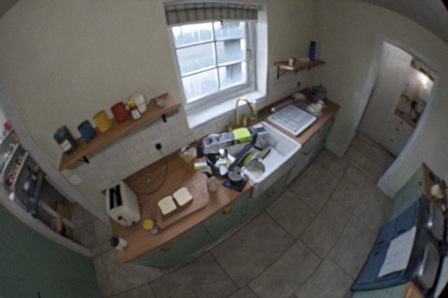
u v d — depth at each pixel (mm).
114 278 1089
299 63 1350
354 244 1113
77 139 677
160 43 729
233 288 1093
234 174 932
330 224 1412
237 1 811
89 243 1385
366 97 1360
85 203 898
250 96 1517
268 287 1049
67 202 1871
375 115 2055
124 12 495
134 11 523
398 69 1162
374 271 569
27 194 877
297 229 1477
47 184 1589
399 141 1651
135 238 764
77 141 660
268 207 1752
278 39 1204
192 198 926
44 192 1417
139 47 672
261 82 1491
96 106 694
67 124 610
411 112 1368
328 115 1537
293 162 1350
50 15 214
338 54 1435
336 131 2057
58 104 520
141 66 745
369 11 665
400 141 1627
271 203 1789
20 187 835
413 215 501
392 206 1136
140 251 702
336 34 1280
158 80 858
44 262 441
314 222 1489
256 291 1037
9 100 230
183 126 1168
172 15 709
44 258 474
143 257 773
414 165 873
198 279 1189
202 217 869
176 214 868
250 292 1038
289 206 1714
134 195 949
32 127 431
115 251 1370
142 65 745
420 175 700
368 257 898
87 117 685
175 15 719
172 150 1214
